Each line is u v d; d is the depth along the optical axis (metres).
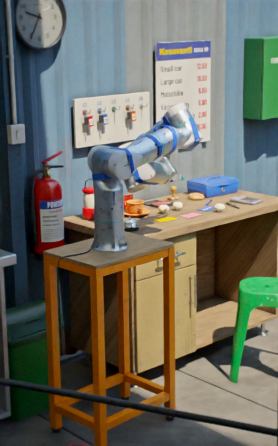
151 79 4.544
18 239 4.013
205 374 4.303
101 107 4.322
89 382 4.230
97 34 4.277
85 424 3.561
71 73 4.209
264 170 5.311
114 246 3.529
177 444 3.621
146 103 4.525
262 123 5.228
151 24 4.478
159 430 3.742
